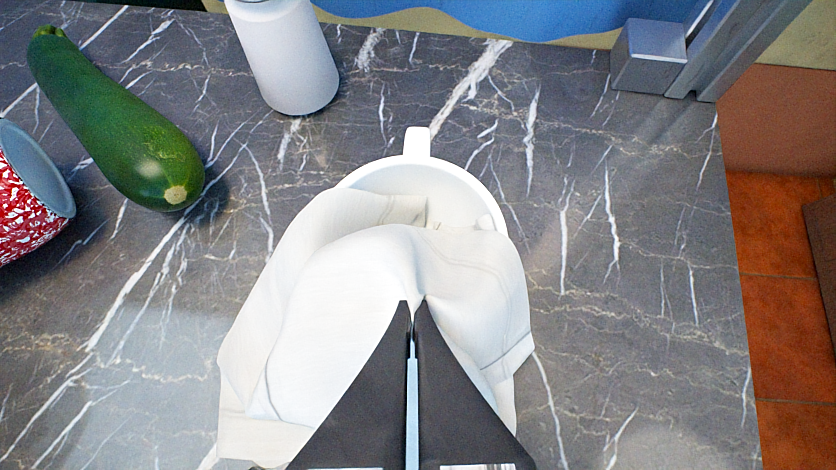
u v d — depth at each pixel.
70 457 0.236
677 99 0.327
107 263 0.274
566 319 0.268
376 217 0.244
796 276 1.193
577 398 0.252
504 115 0.318
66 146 0.303
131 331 0.260
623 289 0.275
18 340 0.257
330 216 0.223
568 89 0.328
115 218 0.285
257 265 0.276
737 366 0.260
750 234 1.233
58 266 0.273
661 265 0.281
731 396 0.254
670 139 0.314
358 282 0.198
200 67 0.329
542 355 0.260
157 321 0.262
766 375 1.098
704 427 0.248
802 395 1.083
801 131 1.106
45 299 0.266
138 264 0.274
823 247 1.182
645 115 0.321
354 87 0.324
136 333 0.260
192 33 0.340
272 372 0.191
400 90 0.324
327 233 0.221
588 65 0.336
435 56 0.336
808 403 1.079
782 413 1.067
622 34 0.315
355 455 0.107
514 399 0.251
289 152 0.304
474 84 0.327
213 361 0.255
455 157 0.305
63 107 0.270
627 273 0.279
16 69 0.326
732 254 0.284
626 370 0.258
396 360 0.143
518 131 0.314
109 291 0.268
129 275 0.272
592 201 0.296
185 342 0.259
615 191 0.299
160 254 0.277
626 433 0.246
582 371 0.257
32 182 0.242
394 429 0.116
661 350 0.262
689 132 0.317
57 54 0.286
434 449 0.110
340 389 0.195
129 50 0.333
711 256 0.284
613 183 0.301
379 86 0.325
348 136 0.310
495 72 0.332
